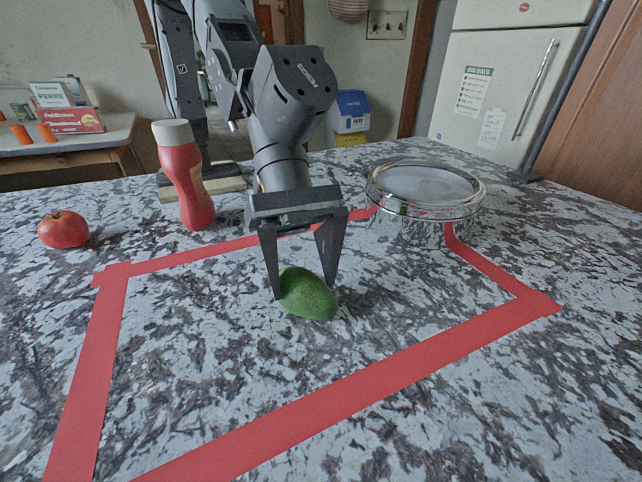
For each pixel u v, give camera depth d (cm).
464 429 25.1
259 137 29.9
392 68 237.9
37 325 34.1
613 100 93.9
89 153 128.6
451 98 142.6
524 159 121.0
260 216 26.7
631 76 89.3
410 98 255.6
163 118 186.9
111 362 30.1
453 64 137.2
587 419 26.0
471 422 25.6
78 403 26.8
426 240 45.4
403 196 43.6
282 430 24.9
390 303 37.0
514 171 71.9
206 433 24.8
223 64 28.4
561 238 49.5
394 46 228.8
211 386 28.1
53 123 125.6
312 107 23.5
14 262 43.6
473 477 22.4
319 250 34.9
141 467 22.9
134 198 61.4
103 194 62.8
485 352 31.3
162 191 60.7
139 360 30.3
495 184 68.3
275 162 29.1
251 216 27.6
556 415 26.2
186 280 40.4
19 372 29.4
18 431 25.1
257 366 29.8
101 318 34.9
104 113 168.3
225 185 63.5
